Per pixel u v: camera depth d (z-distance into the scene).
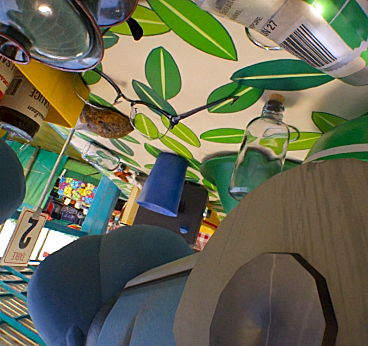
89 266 0.051
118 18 0.218
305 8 0.130
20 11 0.150
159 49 0.264
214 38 0.230
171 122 0.379
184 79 0.296
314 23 0.133
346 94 0.240
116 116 0.417
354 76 0.140
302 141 0.336
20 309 4.953
